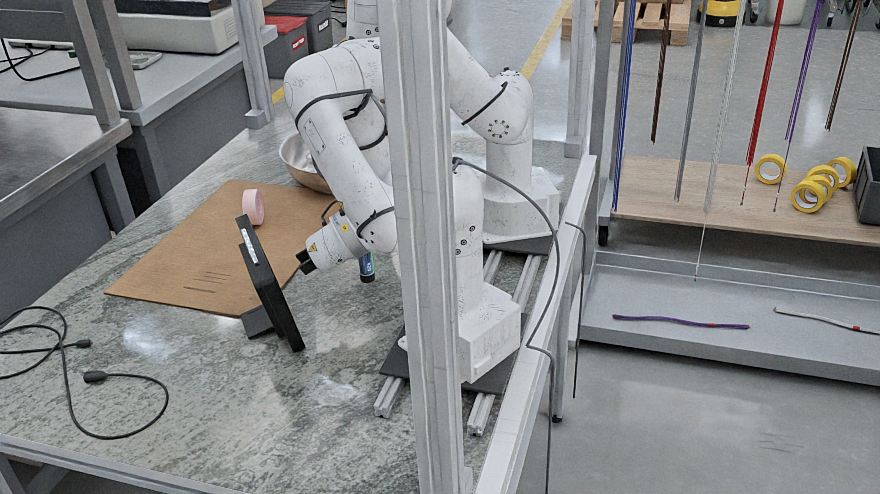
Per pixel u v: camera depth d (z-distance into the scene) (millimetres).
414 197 617
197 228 1444
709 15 5051
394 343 1099
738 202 2797
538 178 1349
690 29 5040
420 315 678
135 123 1916
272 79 4579
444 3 549
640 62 4547
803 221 2666
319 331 1171
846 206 2739
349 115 986
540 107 4032
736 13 5009
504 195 1295
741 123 3752
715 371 2272
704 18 1928
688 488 1917
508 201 1284
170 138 2162
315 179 1483
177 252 1374
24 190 1580
